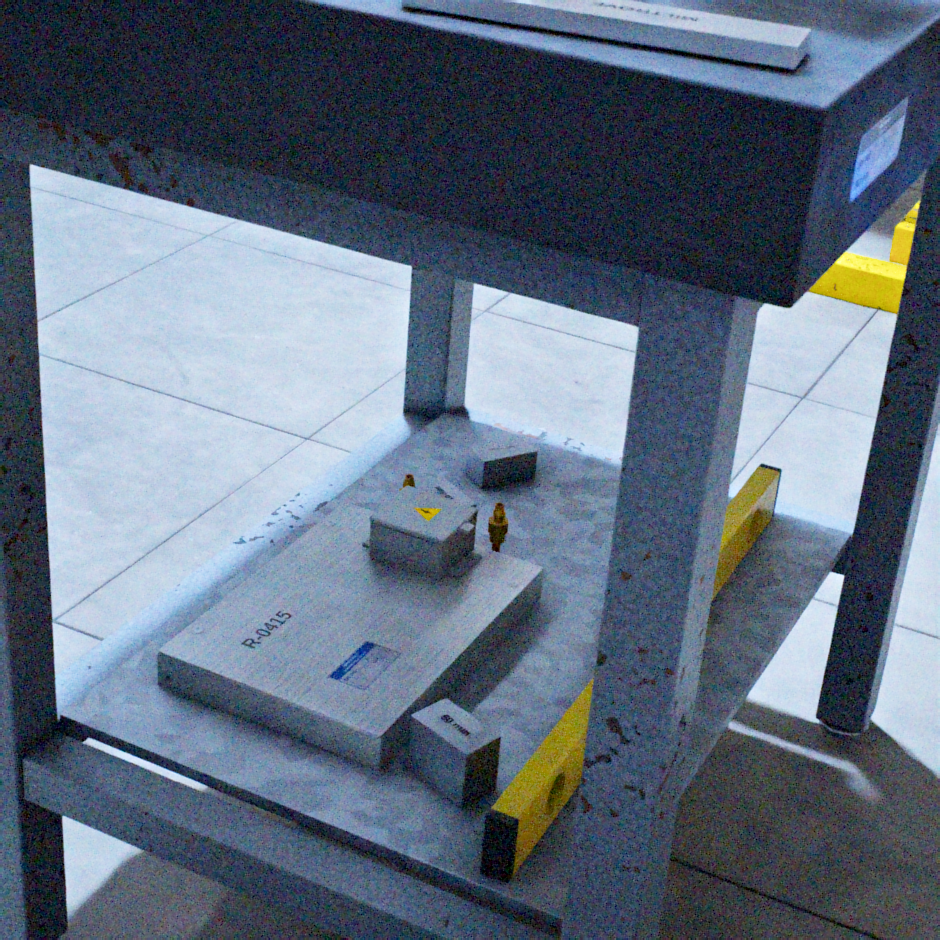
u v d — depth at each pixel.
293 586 1.462
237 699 1.349
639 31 0.851
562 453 1.776
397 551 1.495
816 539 1.664
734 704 1.420
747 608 1.548
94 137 1.043
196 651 1.370
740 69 0.834
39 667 1.300
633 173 0.844
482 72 0.859
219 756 1.311
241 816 1.272
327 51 0.894
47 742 1.329
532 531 1.636
